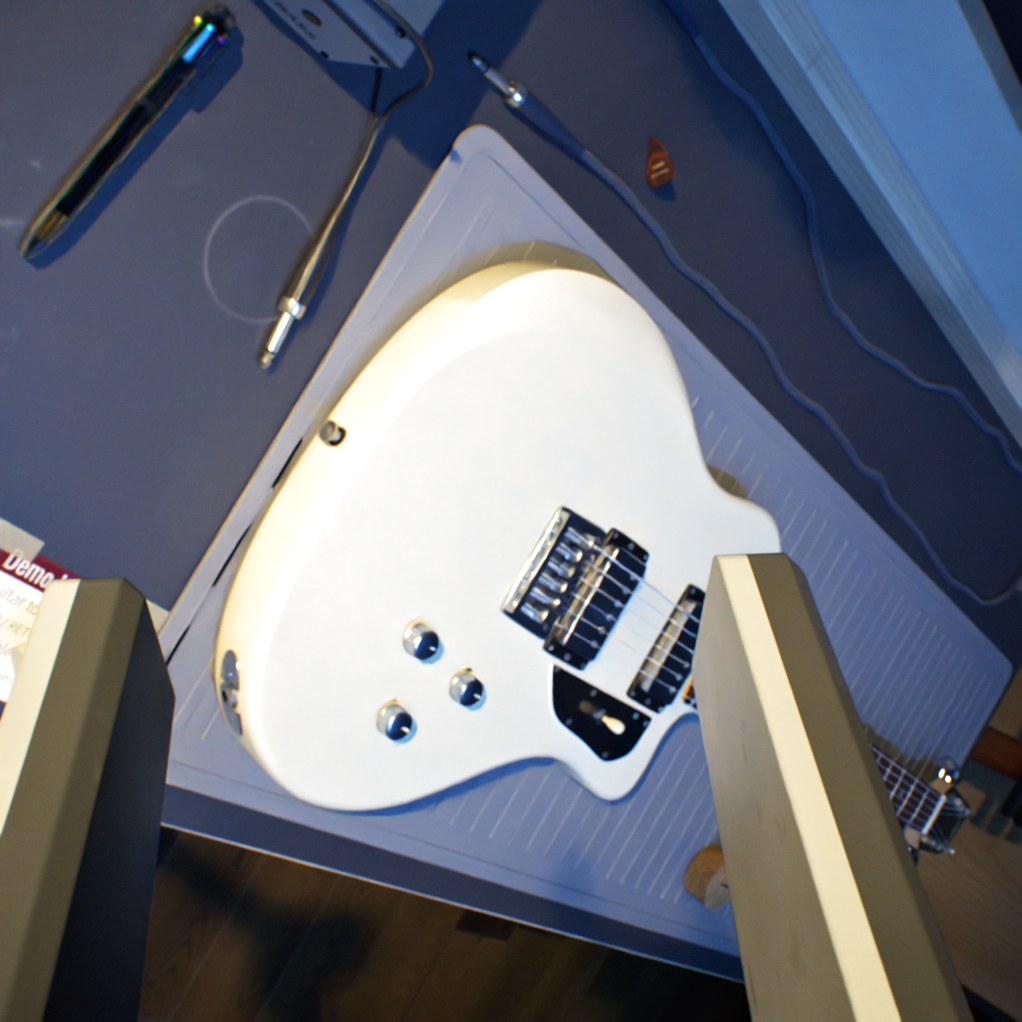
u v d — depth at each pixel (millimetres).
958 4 685
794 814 98
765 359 897
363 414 641
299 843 756
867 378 990
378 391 644
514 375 679
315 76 598
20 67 512
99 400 581
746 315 867
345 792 699
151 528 620
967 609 1240
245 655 636
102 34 528
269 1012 1927
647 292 789
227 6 559
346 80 609
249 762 705
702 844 1052
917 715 1236
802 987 97
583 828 932
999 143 791
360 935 2004
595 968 2485
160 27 543
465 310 655
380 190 642
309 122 604
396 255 657
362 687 682
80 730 104
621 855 976
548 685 783
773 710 106
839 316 928
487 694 749
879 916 91
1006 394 1101
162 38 545
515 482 706
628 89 729
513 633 747
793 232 870
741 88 778
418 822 813
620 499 770
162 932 1737
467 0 639
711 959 1135
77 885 95
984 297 1014
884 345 990
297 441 654
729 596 118
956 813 1308
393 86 627
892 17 729
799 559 1005
